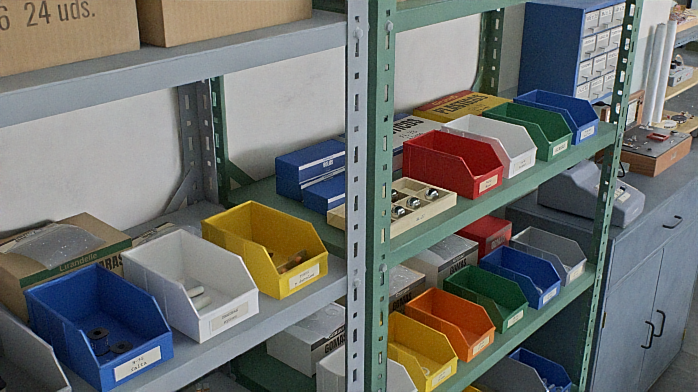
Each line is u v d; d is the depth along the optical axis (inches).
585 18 79.51
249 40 35.54
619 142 72.32
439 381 60.36
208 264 43.89
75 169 47.83
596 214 76.83
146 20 34.24
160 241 43.82
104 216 50.34
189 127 53.33
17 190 45.34
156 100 50.93
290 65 59.25
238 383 62.36
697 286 143.61
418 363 58.91
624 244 86.84
